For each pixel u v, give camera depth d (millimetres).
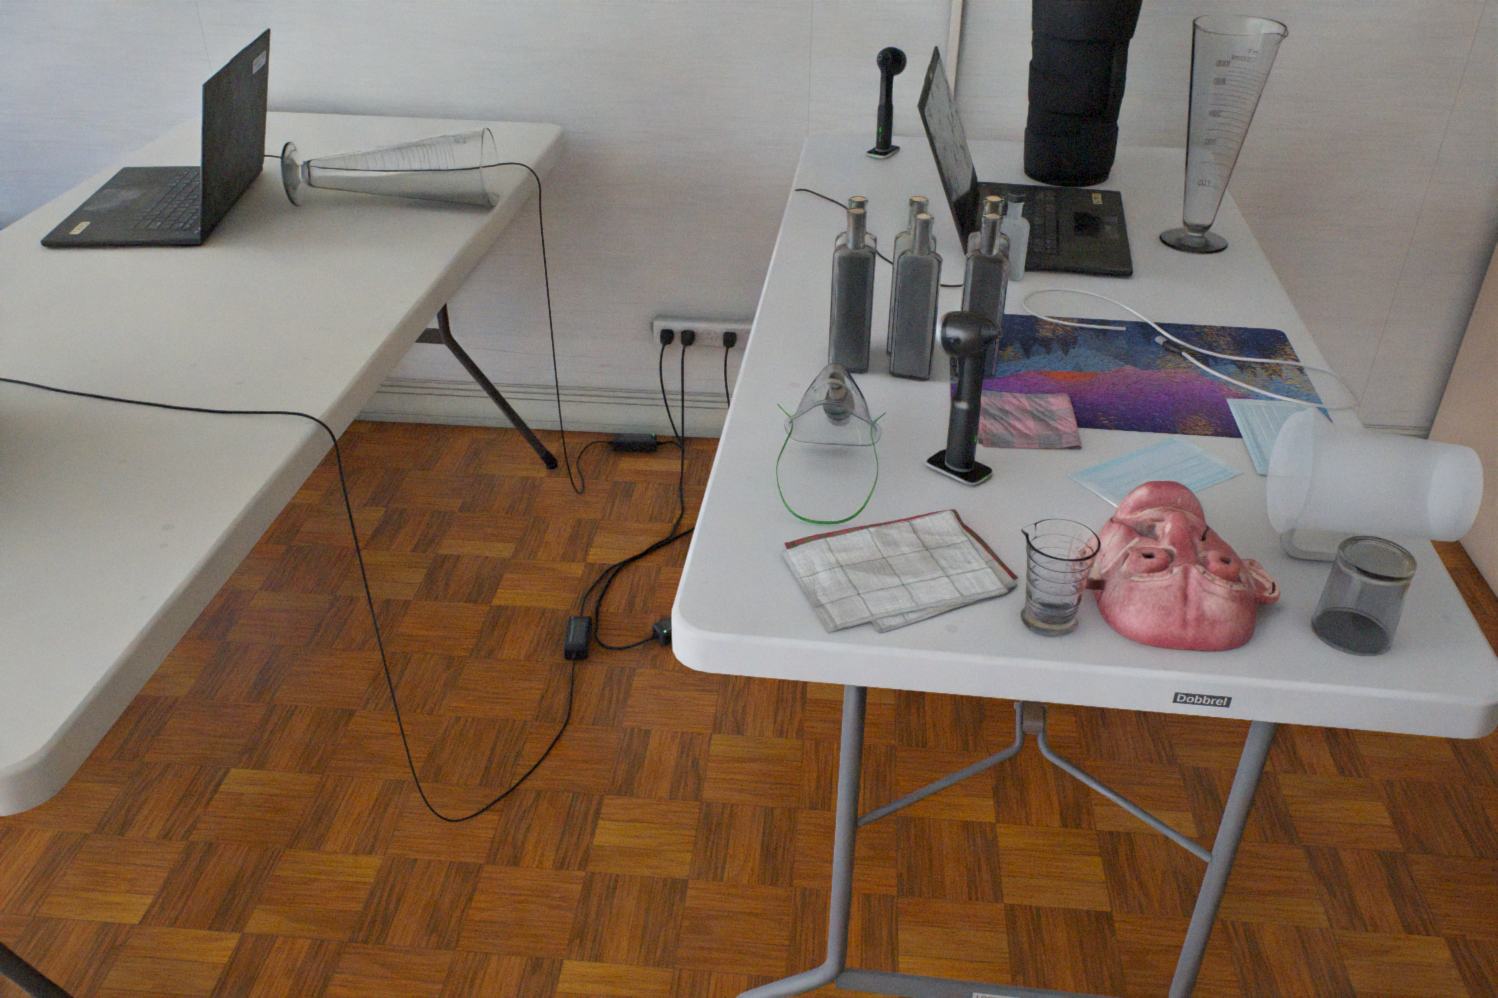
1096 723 2110
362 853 1869
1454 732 1108
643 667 2225
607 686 2182
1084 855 1872
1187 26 2333
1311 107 2392
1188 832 1911
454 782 1990
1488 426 2470
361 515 2625
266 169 2251
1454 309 2584
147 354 1633
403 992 1672
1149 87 2399
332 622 2327
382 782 1990
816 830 1911
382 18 2460
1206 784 1994
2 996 1664
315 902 1794
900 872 1844
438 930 1755
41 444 1440
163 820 1922
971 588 1206
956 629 1166
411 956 1719
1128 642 1151
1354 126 2403
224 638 2287
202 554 1260
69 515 1318
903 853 1874
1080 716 2124
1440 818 1936
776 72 2447
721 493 1359
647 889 1816
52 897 1799
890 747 2060
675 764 2026
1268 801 1964
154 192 2102
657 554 2513
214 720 2106
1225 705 1123
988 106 2446
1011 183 2206
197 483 1372
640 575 2453
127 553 1261
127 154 2664
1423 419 2725
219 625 2318
